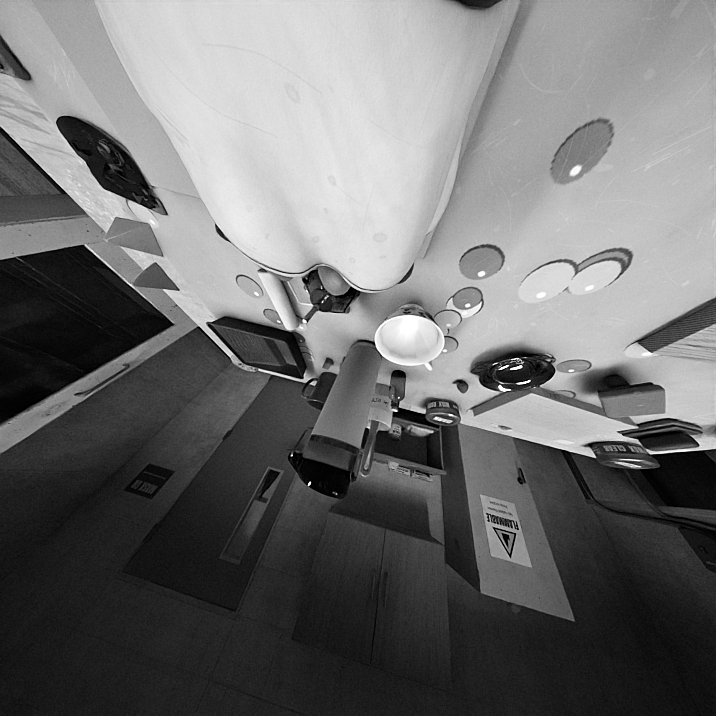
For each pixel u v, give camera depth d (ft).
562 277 0.601
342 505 4.937
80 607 3.381
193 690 3.001
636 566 4.586
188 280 1.039
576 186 0.439
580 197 0.452
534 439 1.725
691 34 0.286
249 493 4.854
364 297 0.853
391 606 3.329
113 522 4.172
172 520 4.320
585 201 0.455
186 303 1.236
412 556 3.814
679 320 0.621
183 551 4.016
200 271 0.960
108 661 3.072
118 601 3.479
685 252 0.485
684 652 3.727
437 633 3.189
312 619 3.124
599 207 0.457
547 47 0.319
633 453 1.307
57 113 0.554
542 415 1.198
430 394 1.473
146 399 5.074
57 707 2.776
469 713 3.169
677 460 4.367
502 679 3.437
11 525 3.425
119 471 4.808
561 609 3.212
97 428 4.259
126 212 0.780
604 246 0.514
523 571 3.487
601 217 0.471
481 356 0.988
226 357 7.408
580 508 5.615
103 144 0.564
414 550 3.880
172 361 5.496
